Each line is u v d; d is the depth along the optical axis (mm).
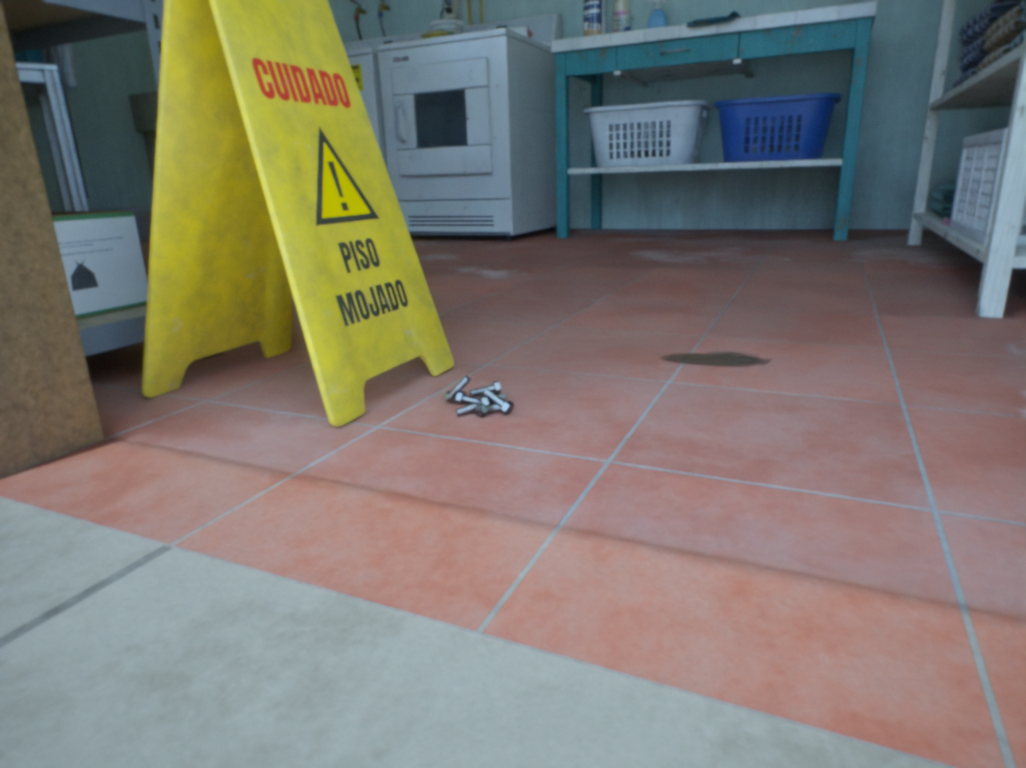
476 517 596
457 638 440
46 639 452
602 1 3030
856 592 474
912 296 1530
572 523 581
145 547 564
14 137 692
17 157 696
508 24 3438
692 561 518
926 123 2384
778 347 1131
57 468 731
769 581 490
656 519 583
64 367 761
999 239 1254
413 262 1014
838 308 1426
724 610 459
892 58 2959
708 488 637
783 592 477
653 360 1077
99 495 663
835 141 3141
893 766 336
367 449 756
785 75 3149
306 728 371
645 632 440
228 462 732
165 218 880
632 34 2825
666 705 379
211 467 721
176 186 878
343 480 679
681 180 3481
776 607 461
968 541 533
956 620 442
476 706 383
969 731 355
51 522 612
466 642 436
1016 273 1797
